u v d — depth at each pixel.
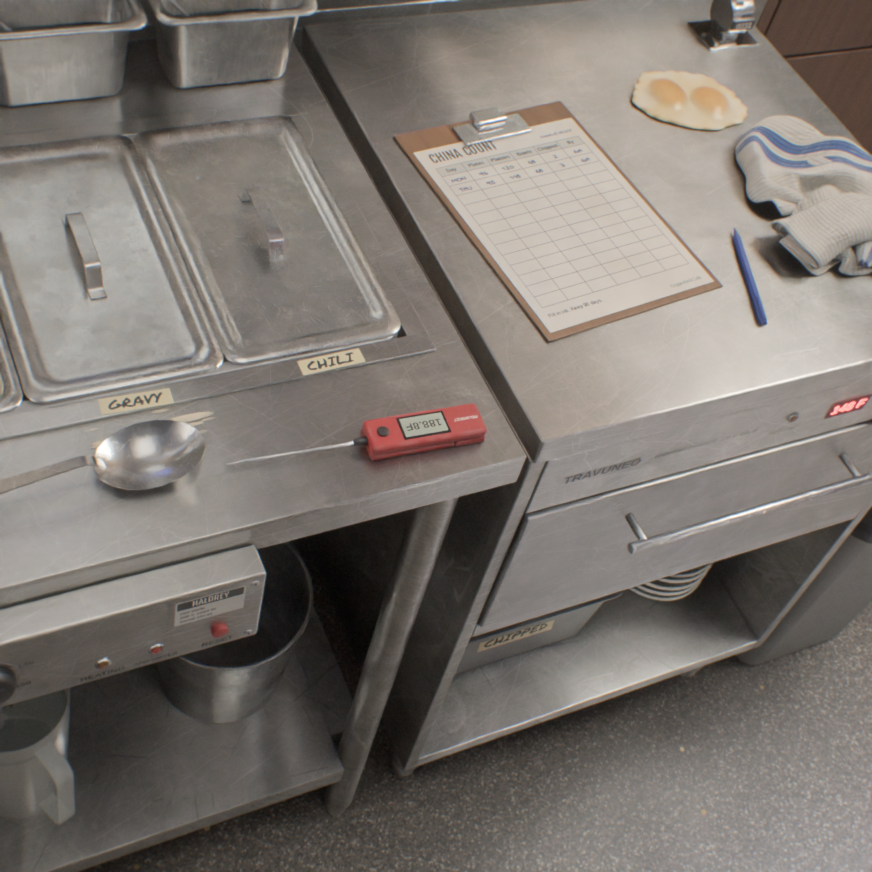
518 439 1.175
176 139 1.280
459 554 1.360
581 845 1.834
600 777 1.908
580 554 1.356
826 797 1.961
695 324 1.268
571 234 1.311
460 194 1.317
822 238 1.330
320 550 1.831
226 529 1.008
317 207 1.259
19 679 0.986
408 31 1.491
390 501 1.078
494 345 1.194
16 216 1.172
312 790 1.807
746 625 1.920
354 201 1.278
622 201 1.362
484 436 1.112
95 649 0.999
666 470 1.290
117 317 1.118
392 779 1.841
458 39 1.501
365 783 1.829
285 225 1.234
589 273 1.279
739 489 1.398
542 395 1.166
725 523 1.342
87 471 1.017
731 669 2.075
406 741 1.656
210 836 1.738
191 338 1.119
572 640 1.843
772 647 2.030
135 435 1.037
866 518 1.690
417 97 1.414
